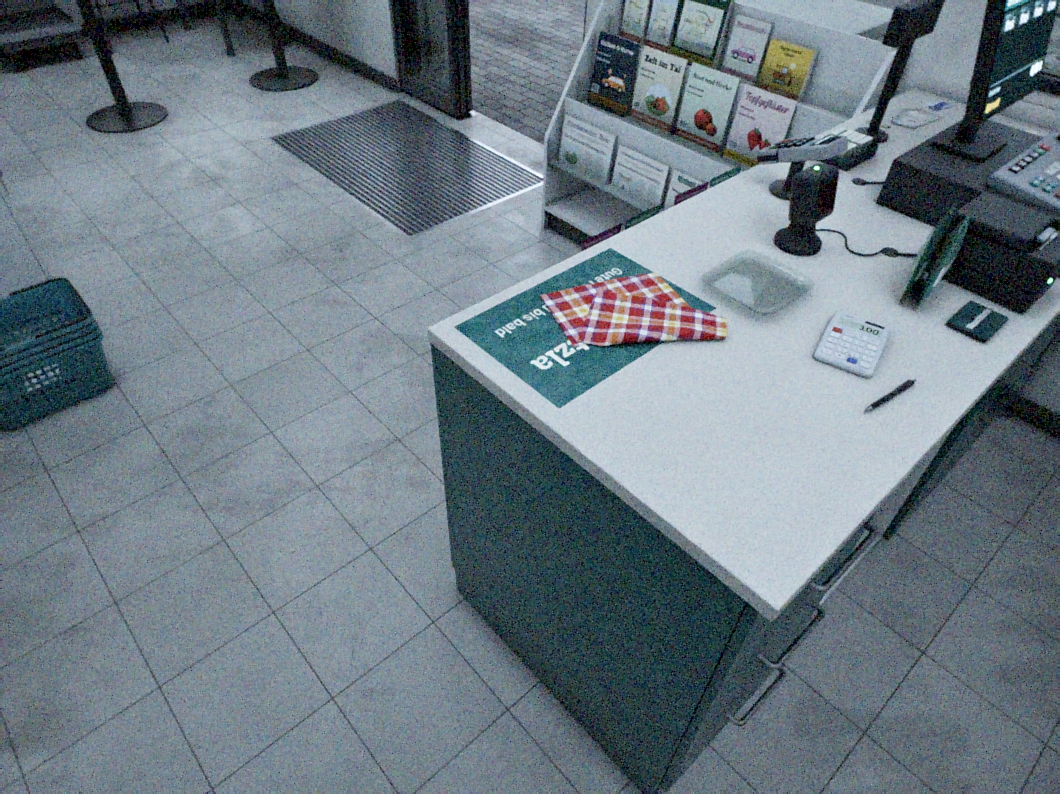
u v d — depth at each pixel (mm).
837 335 1244
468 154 3799
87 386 2349
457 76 3991
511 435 1213
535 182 3583
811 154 1544
